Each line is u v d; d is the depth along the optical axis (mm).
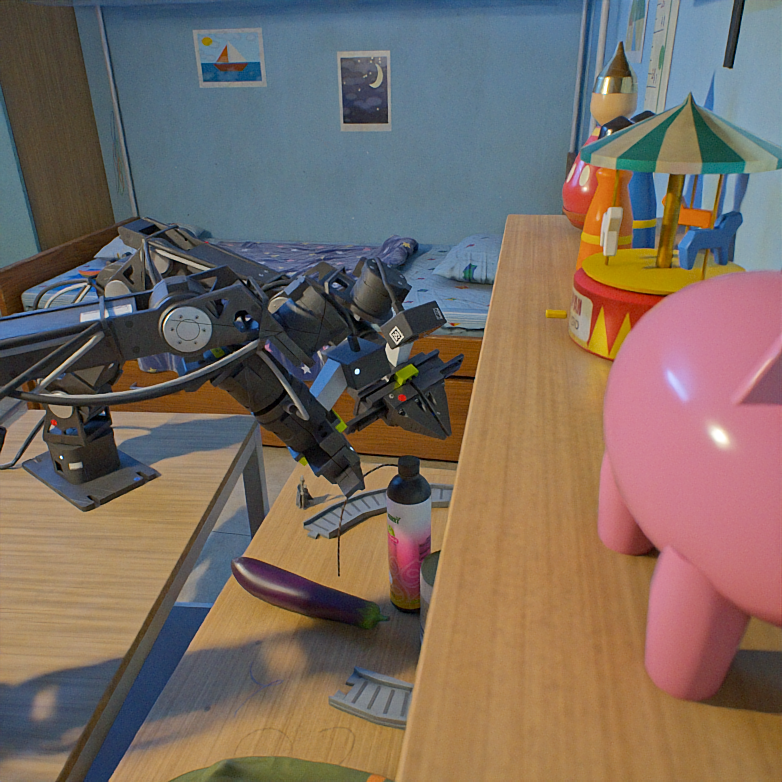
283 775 650
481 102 2637
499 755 192
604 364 435
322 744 698
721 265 452
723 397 175
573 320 464
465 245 2376
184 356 613
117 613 845
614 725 200
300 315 648
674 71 939
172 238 949
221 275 660
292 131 2822
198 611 1358
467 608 244
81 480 1089
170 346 598
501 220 2815
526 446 345
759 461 164
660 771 187
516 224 808
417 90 2662
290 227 3003
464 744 195
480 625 236
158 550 953
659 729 198
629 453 203
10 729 699
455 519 291
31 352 560
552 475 320
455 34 2554
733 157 368
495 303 548
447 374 910
